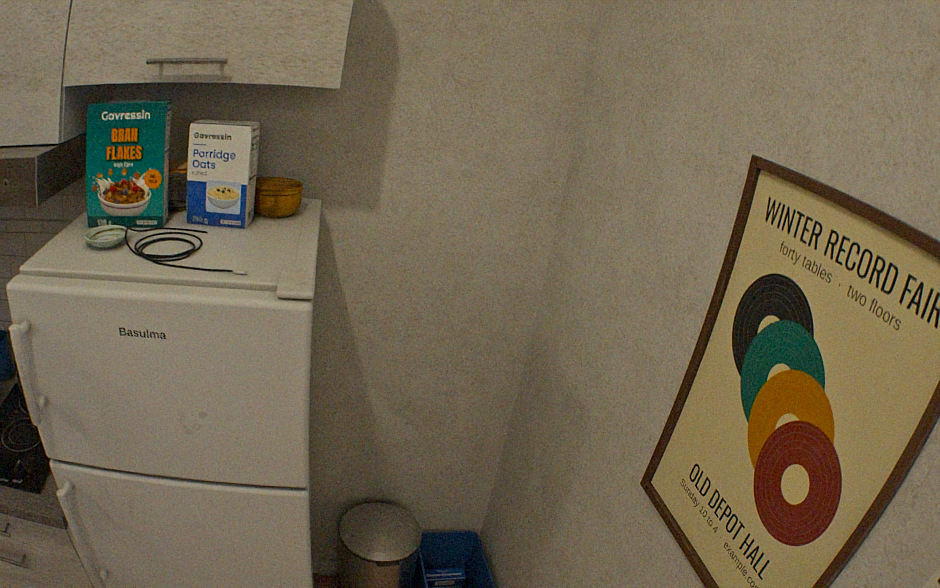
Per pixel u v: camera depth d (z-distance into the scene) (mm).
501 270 1625
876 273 564
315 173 1397
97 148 923
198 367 861
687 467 927
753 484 755
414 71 1339
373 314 1599
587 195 1417
